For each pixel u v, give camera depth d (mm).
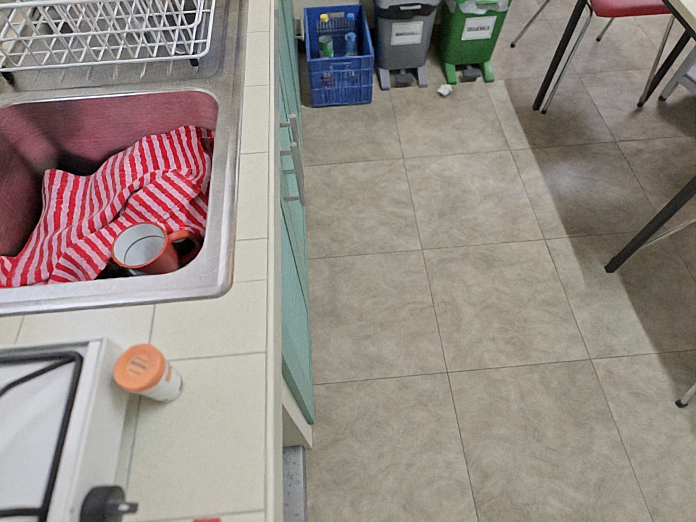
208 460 415
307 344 1207
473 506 1170
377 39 1983
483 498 1179
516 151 1834
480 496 1182
